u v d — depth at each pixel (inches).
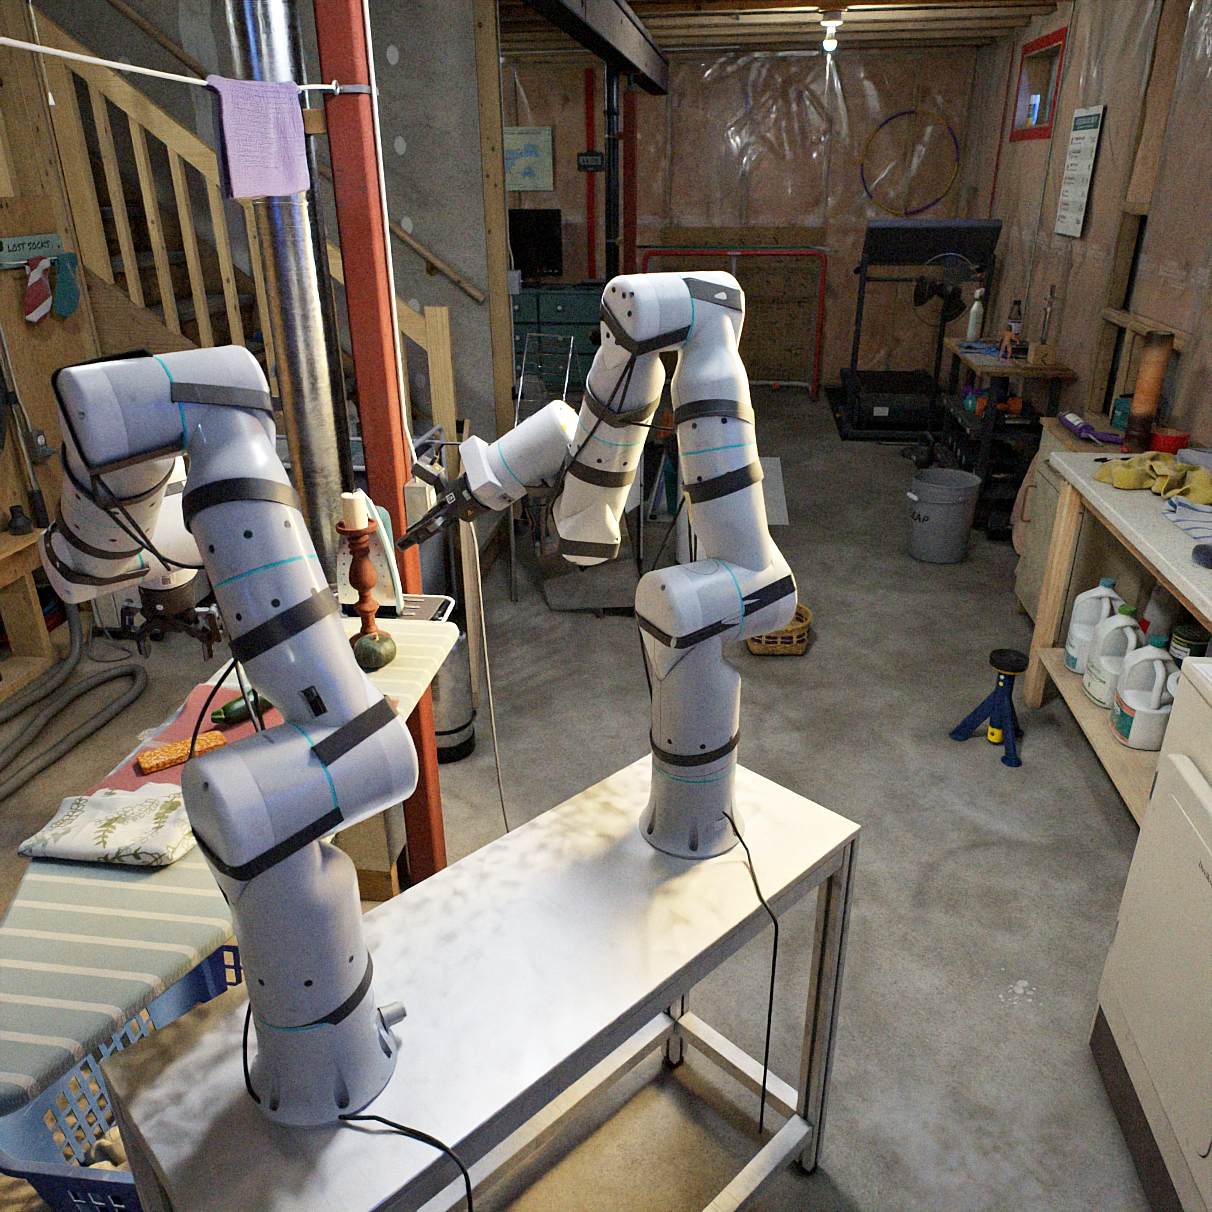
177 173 137.92
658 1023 75.32
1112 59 172.41
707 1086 76.46
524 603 162.00
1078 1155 70.85
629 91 222.78
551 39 243.68
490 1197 68.36
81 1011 39.57
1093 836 104.47
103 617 148.19
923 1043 80.02
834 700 131.61
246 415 38.19
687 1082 76.81
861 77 284.73
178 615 58.84
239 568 36.47
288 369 75.72
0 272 128.43
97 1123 70.60
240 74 67.81
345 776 36.39
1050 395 182.76
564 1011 45.57
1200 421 133.05
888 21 231.81
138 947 42.82
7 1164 59.47
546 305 304.06
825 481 223.33
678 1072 77.67
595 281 307.60
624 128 226.16
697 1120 73.74
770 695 133.01
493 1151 65.61
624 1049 73.12
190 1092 41.74
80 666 142.70
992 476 194.00
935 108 285.43
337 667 37.44
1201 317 134.96
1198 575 83.45
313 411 76.96
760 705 130.56
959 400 214.49
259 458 37.50
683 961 48.38
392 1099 41.33
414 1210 38.90
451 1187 63.32
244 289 180.12
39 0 166.25
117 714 129.93
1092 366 175.88
